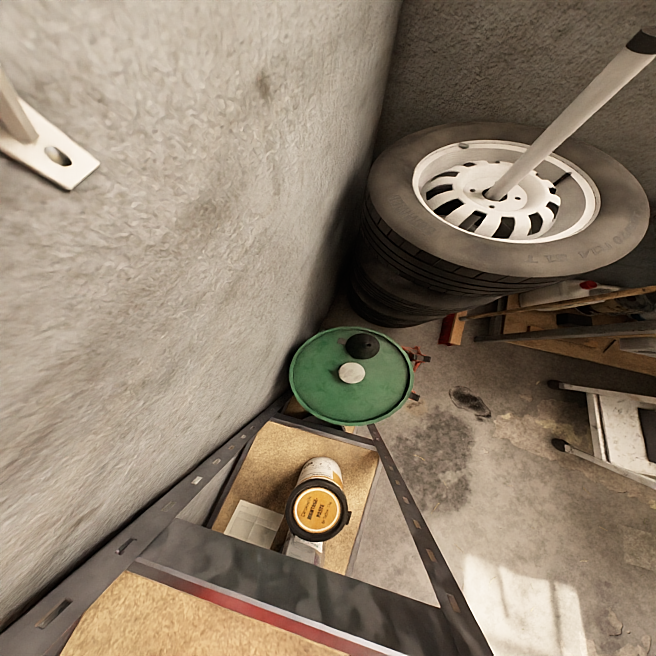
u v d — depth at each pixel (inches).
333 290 43.37
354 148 18.13
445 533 35.20
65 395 4.73
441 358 45.30
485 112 19.94
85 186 3.72
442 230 14.03
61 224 3.63
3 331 3.49
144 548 7.57
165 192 5.02
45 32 2.82
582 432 40.34
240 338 11.97
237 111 6.03
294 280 16.80
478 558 34.09
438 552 10.51
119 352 5.51
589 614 31.83
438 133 17.53
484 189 17.35
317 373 23.72
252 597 6.98
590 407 35.29
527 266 13.26
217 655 6.50
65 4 2.88
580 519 35.75
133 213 4.57
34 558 5.64
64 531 6.18
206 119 5.29
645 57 8.72
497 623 31.55
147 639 6.62
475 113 20.19
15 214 3.15
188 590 6.97
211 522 19.47
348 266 52.59
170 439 9.45
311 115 9.74
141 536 7.94
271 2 5.74
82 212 3.82
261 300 12.54
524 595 32.58
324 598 7.45
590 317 39.77
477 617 31.78
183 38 4.24
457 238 13.81
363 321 48.31
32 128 2.76
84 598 5.99
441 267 14.76
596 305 39.22
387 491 37.23
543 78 16.95
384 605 7.69
